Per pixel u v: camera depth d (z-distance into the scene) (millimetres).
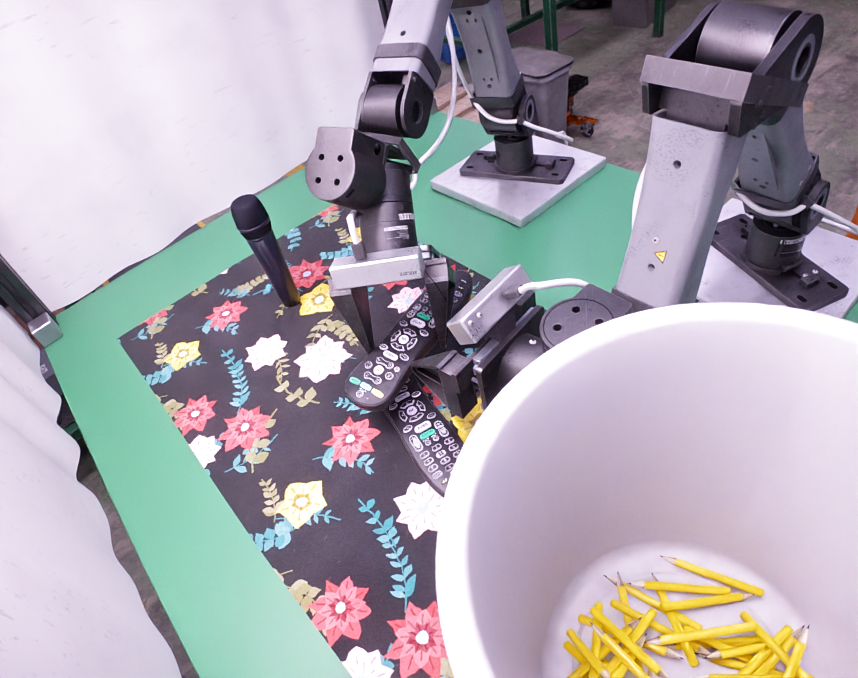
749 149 505
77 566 489
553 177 915
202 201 1089
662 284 466
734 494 422
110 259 1017
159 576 585
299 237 984
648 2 3599
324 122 1188
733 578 461
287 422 696
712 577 466
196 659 517
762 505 412
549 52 2401
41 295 965
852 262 675
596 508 440
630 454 407
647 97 405
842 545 365
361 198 555
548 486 375
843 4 3462
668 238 448
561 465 375
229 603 551
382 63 596
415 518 574
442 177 1002
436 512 574
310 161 545
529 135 892
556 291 769
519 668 326
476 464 288
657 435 396
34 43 785
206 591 564
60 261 950
